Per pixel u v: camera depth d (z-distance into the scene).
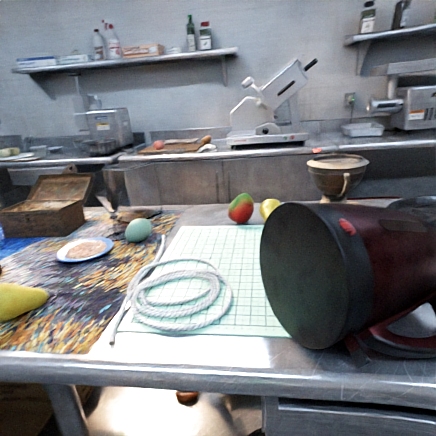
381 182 2.852
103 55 2.601
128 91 2.842
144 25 2.628
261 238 0.539
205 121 2.850
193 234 0.880
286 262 0.475
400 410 0.434
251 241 0.810
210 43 2.445
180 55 2.405
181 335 0.511
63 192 1.088
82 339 0.519
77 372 0.470
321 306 0.410
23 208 1.042
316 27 2.477
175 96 2.805
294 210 0.444
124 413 1.105
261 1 2.461
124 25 2.648
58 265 0.770
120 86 2.835
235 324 0.522
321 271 0.403
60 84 2.897
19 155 2.639
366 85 2.581
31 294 0.588
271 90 2.056
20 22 2.751
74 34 2.725
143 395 1.167
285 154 2.132
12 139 3.130
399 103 2.264
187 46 2.645
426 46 2.438
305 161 2.143
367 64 2.526
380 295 0.390
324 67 2.572
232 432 1.015
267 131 2.145
